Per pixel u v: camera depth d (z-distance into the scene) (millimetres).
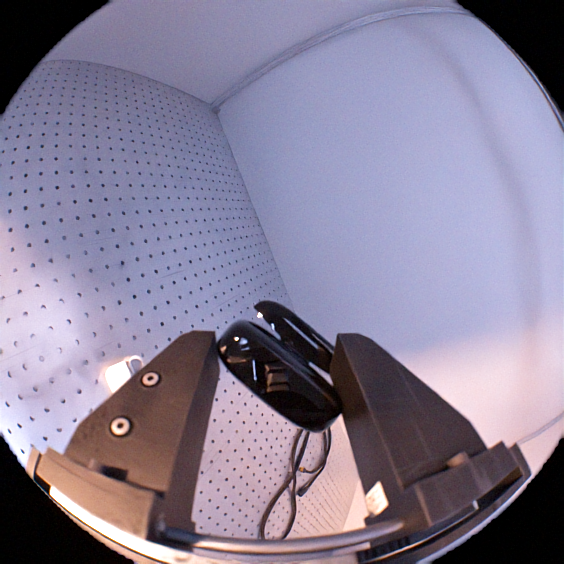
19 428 79
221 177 535
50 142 179
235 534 223
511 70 201
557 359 314
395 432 51
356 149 479
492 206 373
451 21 222
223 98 559
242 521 251
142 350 261
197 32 296
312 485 447
